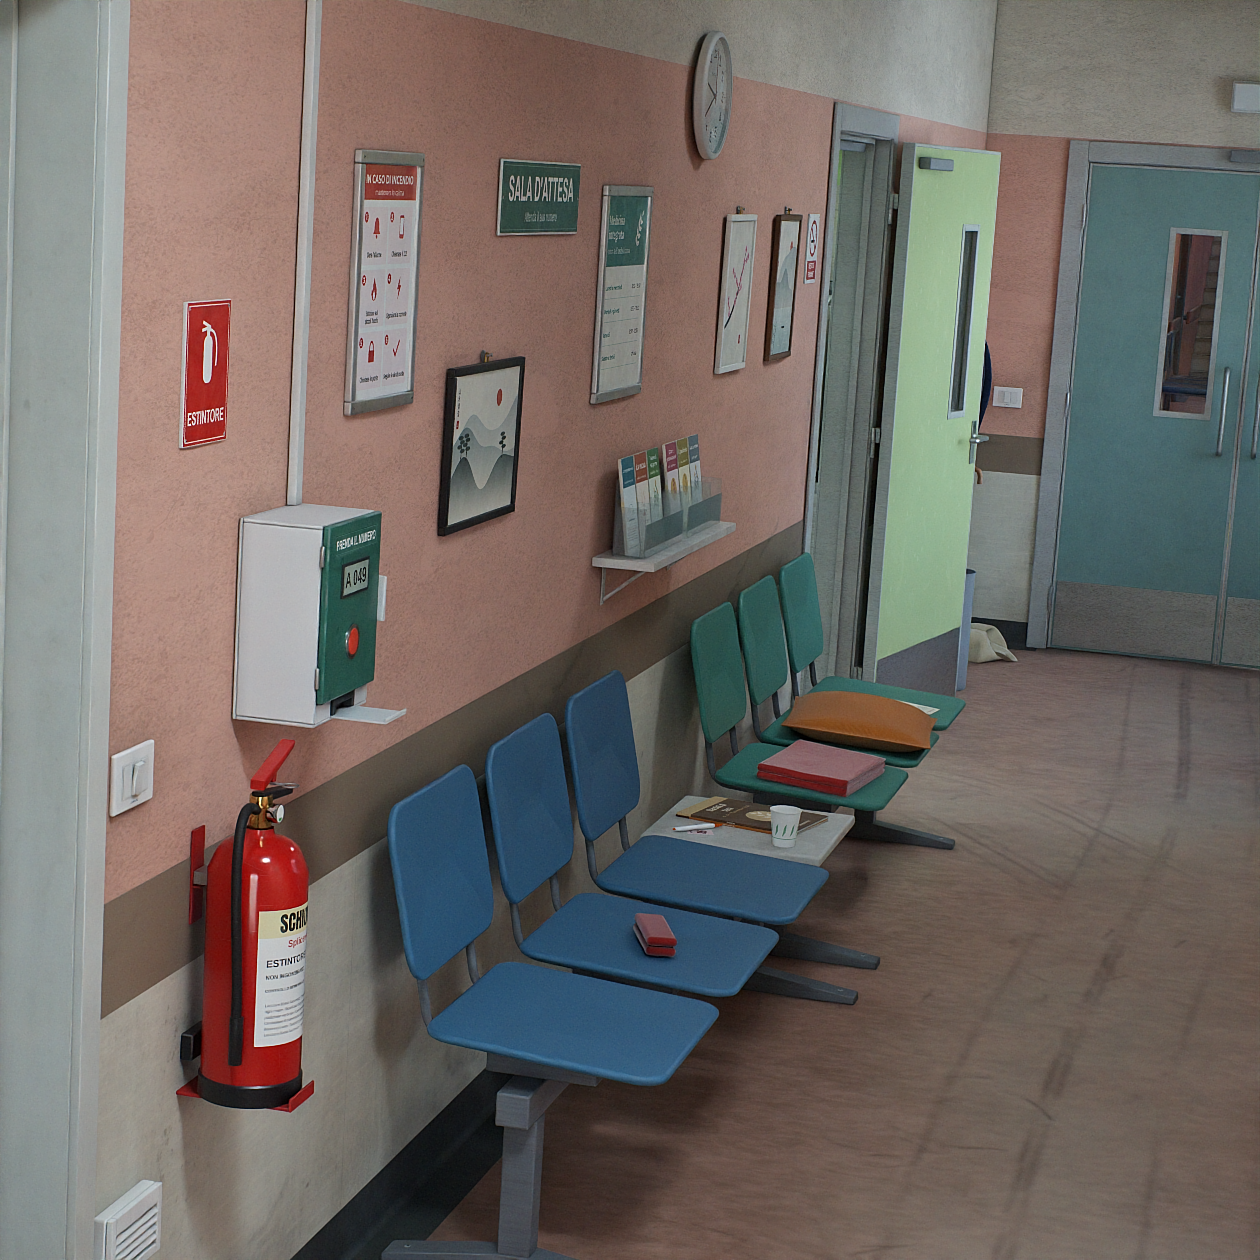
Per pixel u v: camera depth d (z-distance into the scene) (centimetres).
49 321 337.4
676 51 607.3
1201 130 1099.2
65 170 333.8
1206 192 1102.4
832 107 791.7
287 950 381.1
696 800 642.8
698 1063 584.0
